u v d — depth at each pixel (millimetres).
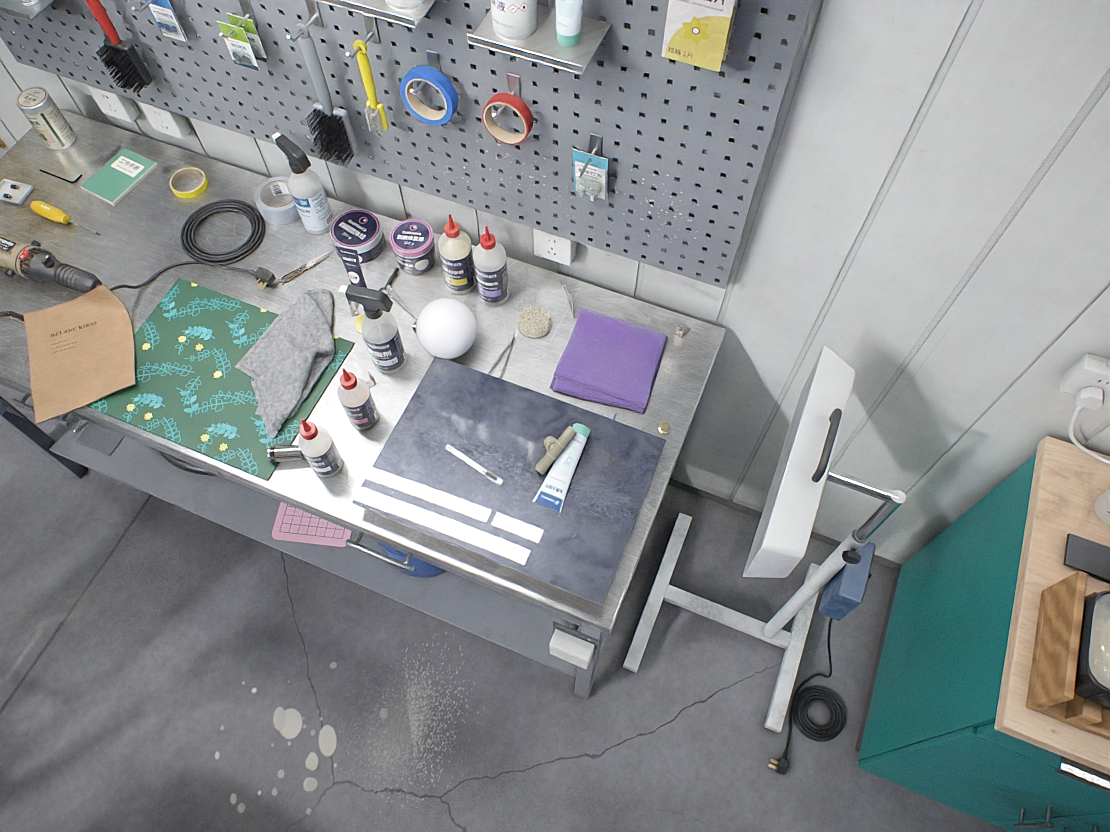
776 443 2106
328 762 2186
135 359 1726
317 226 1863
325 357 1713
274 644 2335
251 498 2333
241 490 2345
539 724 2228
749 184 1364
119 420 1661
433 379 1651
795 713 2225
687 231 1516
